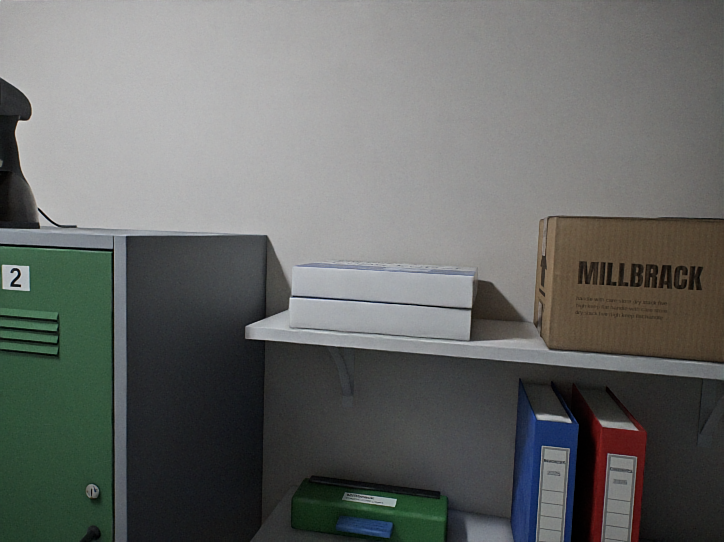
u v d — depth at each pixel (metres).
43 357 0.703
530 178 0.975
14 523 0.733
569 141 0.956
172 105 1.130
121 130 1.162
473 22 0.979
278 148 1.083
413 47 1.007
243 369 1.017
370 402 1.076
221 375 0.929
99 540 0.703
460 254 1.014
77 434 0.699
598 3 0.929
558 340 0.755
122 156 1.166
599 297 0.739
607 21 0.928
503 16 0.966
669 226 0.712
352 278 0.828
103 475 0.694
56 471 0.711
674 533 0.961
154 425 0.740
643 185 0.933
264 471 1.141
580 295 0.745
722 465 0.936
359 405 1.081
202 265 0.846
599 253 0.735
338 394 1.090
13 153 0.856
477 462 1.034
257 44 1.077
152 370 0.729
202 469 0.880
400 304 0.813
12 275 0.704
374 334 0.822
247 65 1.085
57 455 0.709
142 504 0.722
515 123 0.975
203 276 0.851
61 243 0.684
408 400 1.057
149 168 1.153
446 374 1.036
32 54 1.201
